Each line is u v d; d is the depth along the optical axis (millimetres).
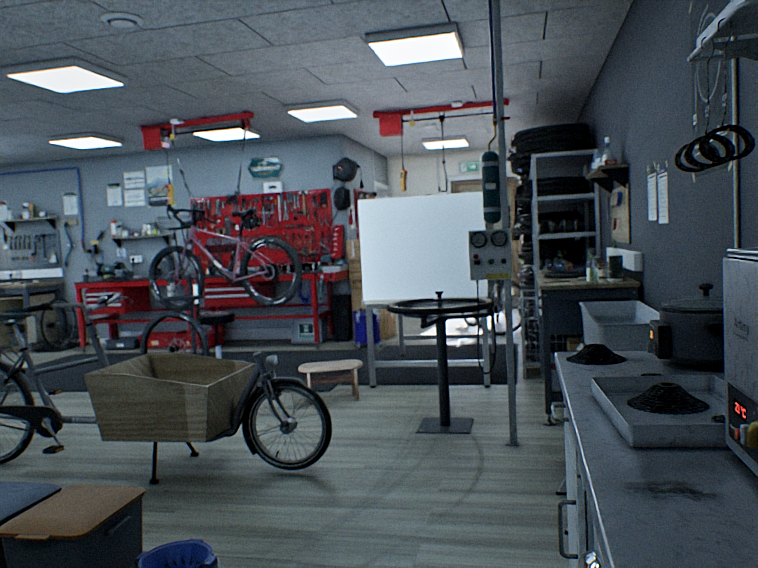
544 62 5210
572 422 1177
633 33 3958
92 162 8891
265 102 6117
